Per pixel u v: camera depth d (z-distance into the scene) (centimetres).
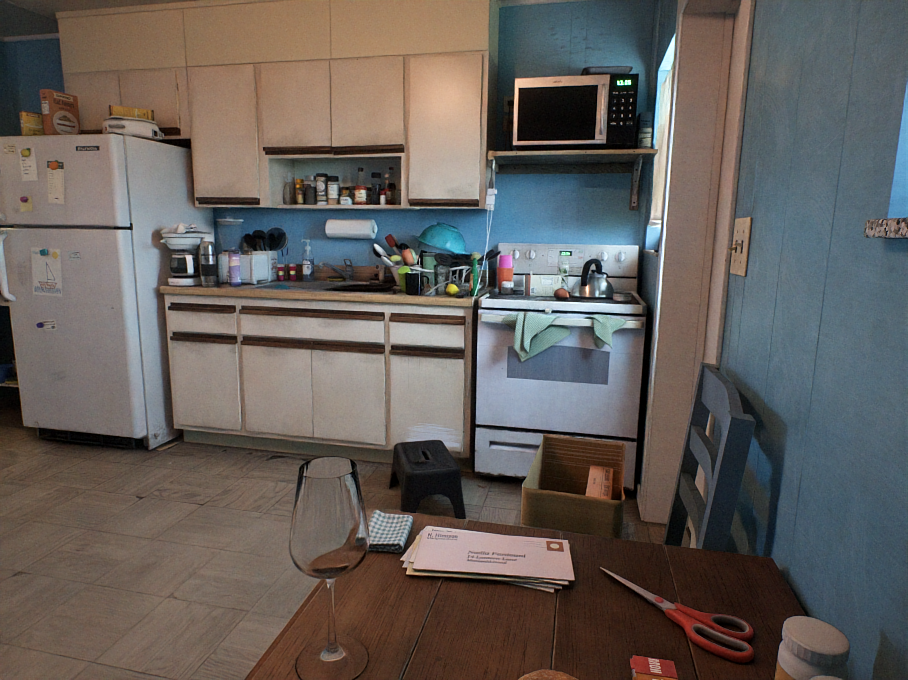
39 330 310.4
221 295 303.1
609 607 73.8
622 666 63.8
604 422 265.2
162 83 324.4
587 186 313.3
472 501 265.8
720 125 216.7
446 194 298.9
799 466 81.1
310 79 305.0
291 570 209.9
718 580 80.0
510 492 275.7
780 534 86.9
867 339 63.8
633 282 306.2
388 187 328.6
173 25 319.0
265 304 300.9
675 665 64.0
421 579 79.2
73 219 294.4
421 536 89.2
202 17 314.5
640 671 59.6
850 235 69.2
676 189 224.8
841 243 71.6
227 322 305.5
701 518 106.8
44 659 165.0
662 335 235.0
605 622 71.0
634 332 255.6
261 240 362.1
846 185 71.0
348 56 300.2
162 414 326.2
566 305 259.8
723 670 63.4
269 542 228.5
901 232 54.0
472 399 289.1
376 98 298.8
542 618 71.5
